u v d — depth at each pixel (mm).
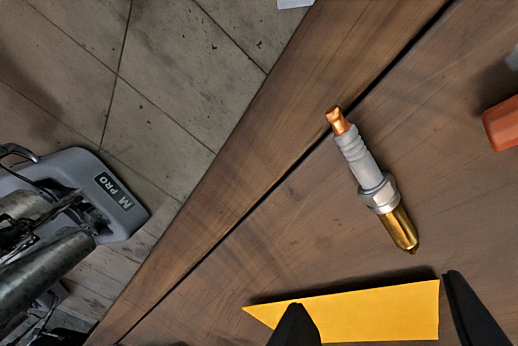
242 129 125
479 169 112
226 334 278
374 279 171
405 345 211
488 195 118
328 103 109
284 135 122
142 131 1237
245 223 165
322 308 192
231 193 152
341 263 168
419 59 94
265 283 203
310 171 131
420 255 149
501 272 144
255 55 927
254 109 118
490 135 89
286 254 175
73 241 1312
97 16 981
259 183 143
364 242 152
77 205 1403
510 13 83
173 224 183
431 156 113
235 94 1026
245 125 124
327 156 123
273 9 840
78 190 1222
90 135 1325
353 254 160
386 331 191
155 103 1132
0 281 1132
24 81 1223
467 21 86
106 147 1349
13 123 1393
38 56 1133
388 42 93
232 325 262
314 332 72
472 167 112
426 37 90
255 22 871
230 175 144
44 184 1390
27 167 1299
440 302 170
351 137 101
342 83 103
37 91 1239
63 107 1259
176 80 1049
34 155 1335
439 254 145
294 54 101
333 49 97
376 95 103
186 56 986
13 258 1505
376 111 107
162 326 302
